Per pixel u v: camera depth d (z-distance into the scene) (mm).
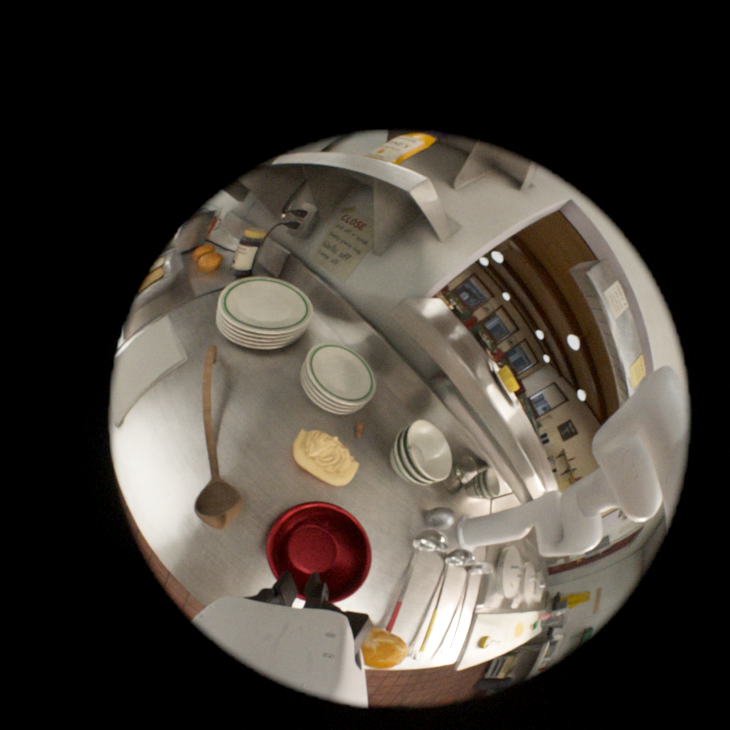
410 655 181
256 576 154
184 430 165
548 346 5027
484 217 230
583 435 3296
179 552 77
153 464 97
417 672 524
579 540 191
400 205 209
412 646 202
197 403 196
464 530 476
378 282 420
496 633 314
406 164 153
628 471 98
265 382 313
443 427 588
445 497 518
